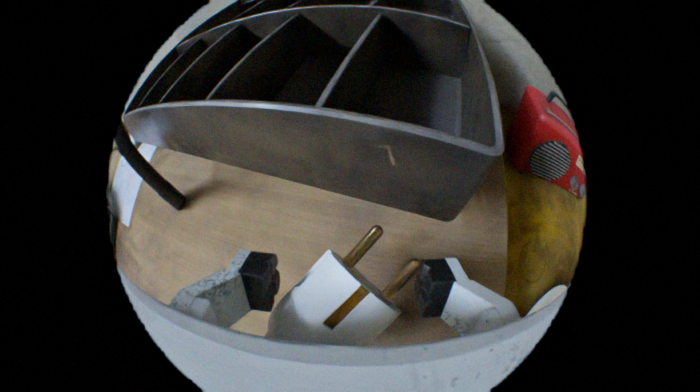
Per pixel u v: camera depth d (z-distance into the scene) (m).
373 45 0.112
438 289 0.075
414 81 0.137
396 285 0.085
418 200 0.090
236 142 0.096
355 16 0.119
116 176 0.228
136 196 0.197
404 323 0.130
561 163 0.224
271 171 0.111
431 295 0.076
